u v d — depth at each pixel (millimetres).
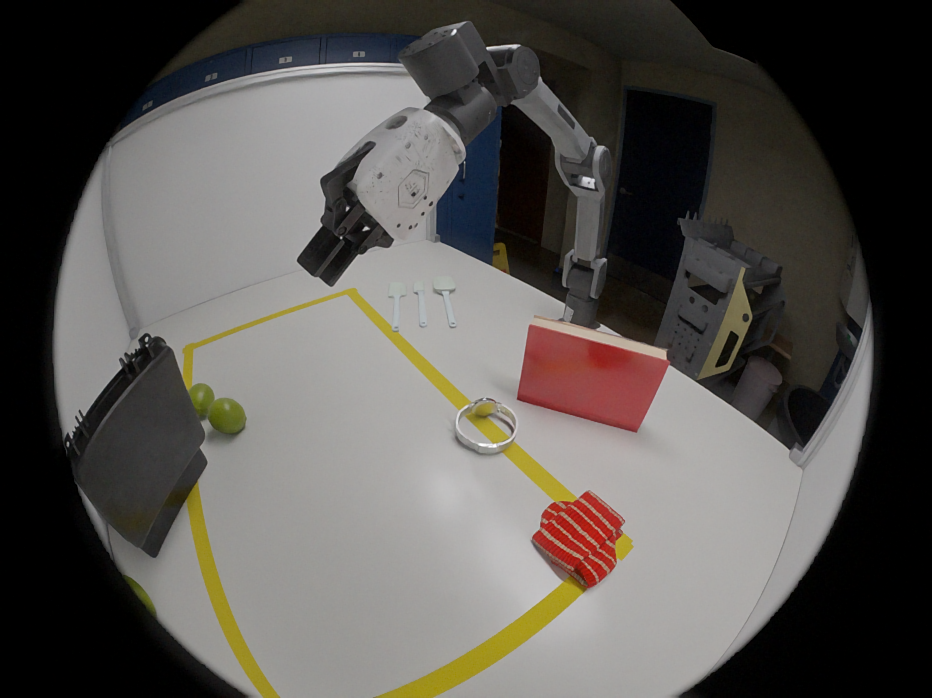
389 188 259
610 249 3336
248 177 794
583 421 551
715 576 292
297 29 993
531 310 857
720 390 1782
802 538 225
